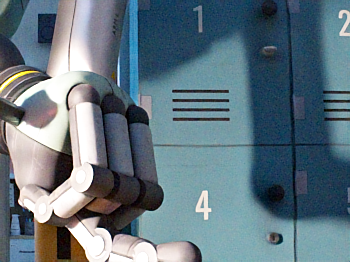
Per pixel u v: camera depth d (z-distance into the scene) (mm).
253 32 1407
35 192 420
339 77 1417
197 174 1362
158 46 1383
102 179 397
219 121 1379
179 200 1352
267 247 1360
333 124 1404
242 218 1361
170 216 1347
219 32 1400
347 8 1436
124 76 1684
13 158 443
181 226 1347
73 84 422
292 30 1417
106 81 446
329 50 1421
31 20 5430
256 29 1409
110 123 427
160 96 1372
